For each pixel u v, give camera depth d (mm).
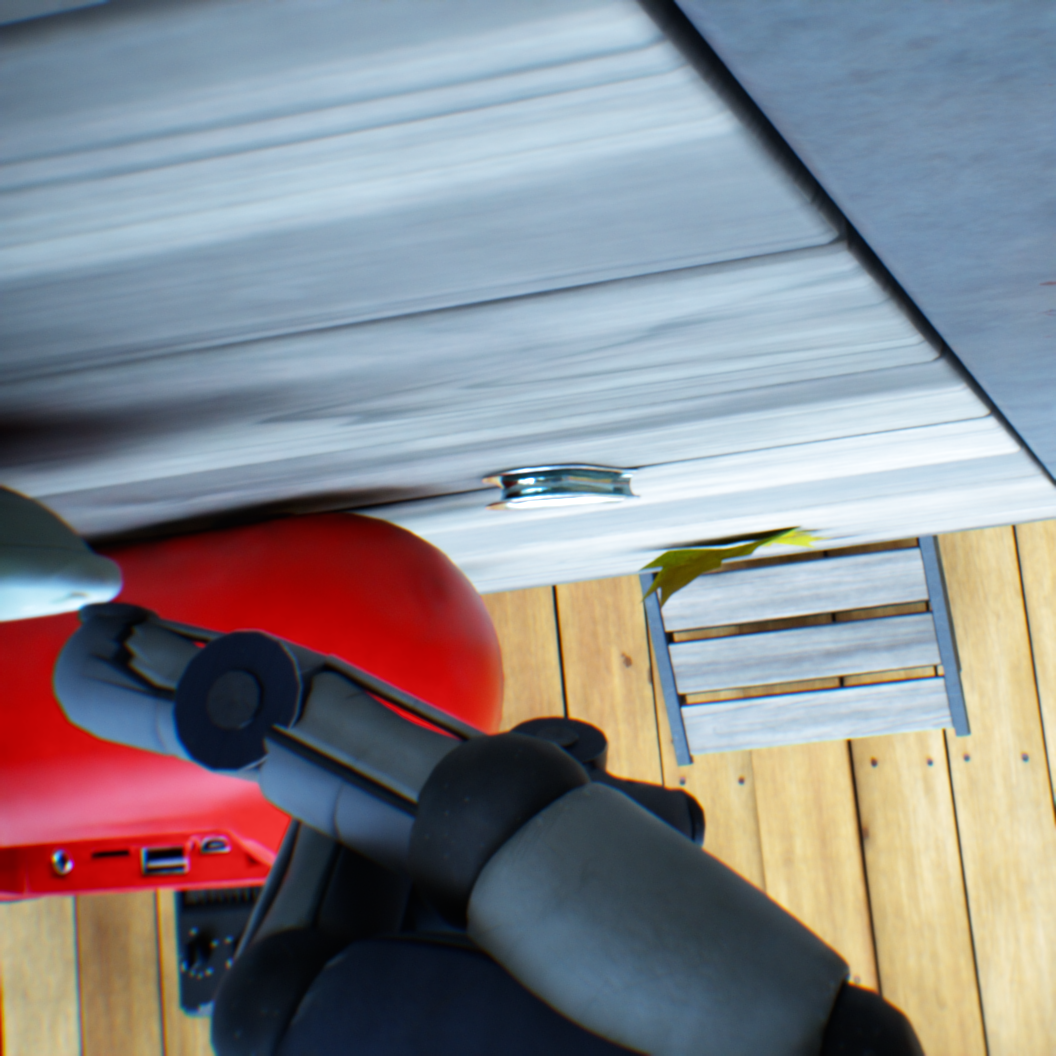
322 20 104
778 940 171
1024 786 2342
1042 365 291
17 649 352
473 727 196
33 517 218
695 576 656
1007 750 2354
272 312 181
